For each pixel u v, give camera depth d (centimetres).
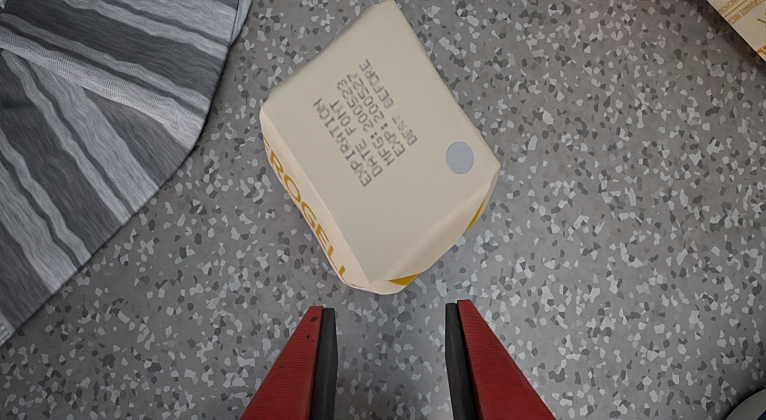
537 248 22.2
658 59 23.1
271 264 21.8
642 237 22.3
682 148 22.7
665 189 22.5
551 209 22.3
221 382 21.3
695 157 22.7
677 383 21.8
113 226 21.5
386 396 21.4
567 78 22.9
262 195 22.0
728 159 22.7
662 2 23.3
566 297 22.0
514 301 21.9
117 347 21.3
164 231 21.8
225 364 21.4
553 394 21.6
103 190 21.6
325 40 22.7
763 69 23.2
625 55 23.0
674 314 22.1
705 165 22.7
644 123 22.8
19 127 21.8
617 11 23.2
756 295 22.2
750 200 22.6
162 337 21.4
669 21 23.3
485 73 22.8
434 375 21.6
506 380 8.1
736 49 23.2
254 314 21.6
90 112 21.9
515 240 22.2
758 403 20.6
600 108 22.8
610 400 21.7
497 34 23.0
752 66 23.2
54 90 21.9
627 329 21.9
